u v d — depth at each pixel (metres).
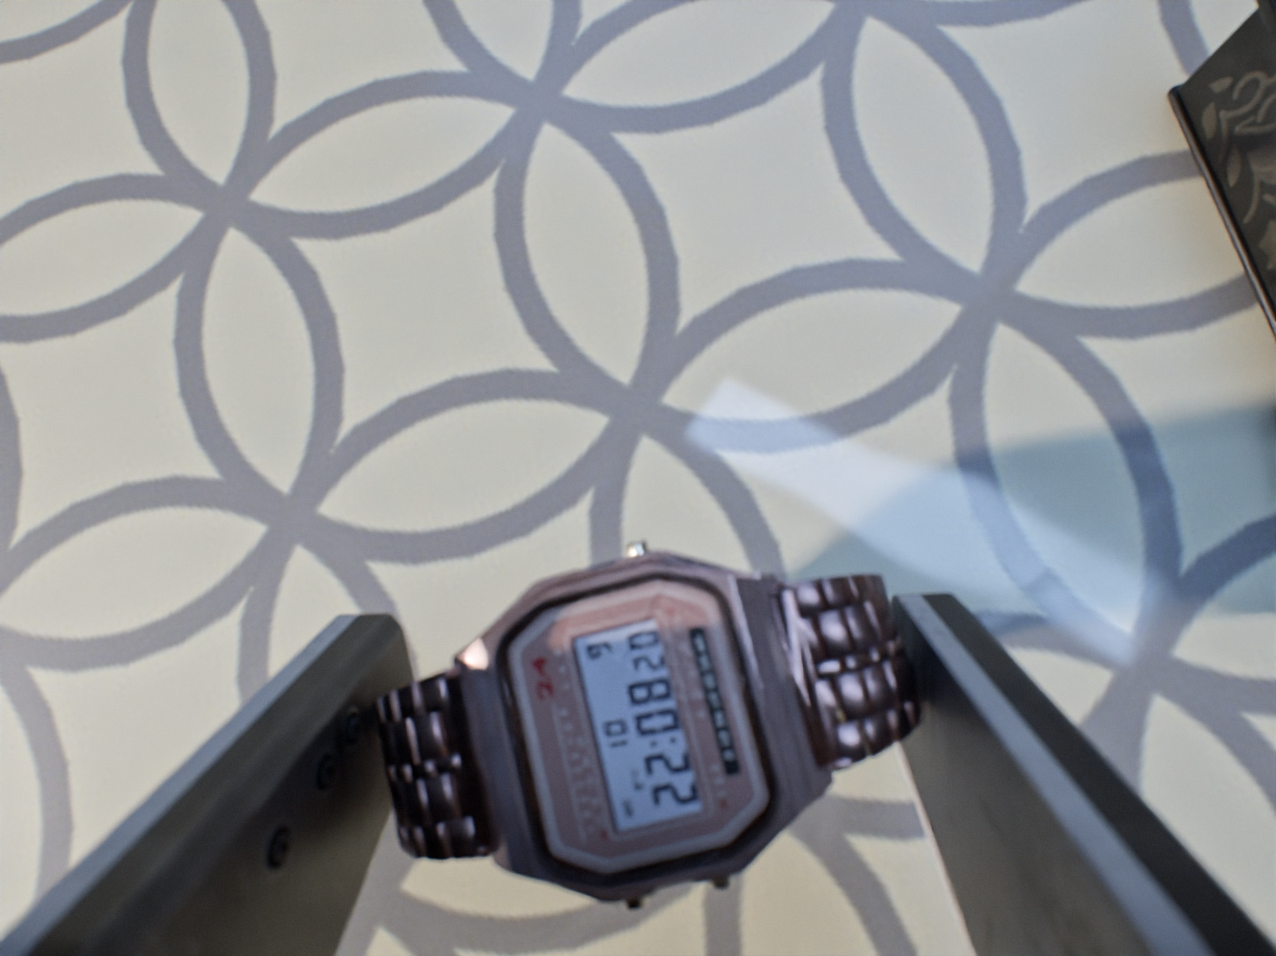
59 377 0.130
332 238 0.130
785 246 0.123
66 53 0.142
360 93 0.134
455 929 0.109
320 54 0.137
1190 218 0.118
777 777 0.067
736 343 0.120
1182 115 0.119
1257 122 0.107
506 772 0.070
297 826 0.066
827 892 0.105
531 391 0.122
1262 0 0.099
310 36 0.137
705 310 0.122
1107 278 0.117
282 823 0.064
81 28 0.142
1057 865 0.051
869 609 0.075
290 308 0.128
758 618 0.071
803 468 0.116
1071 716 0.107
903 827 0.106
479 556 0.118
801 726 0.070
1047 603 0.110
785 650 0.072
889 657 0.074
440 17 0.136
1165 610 0.108
